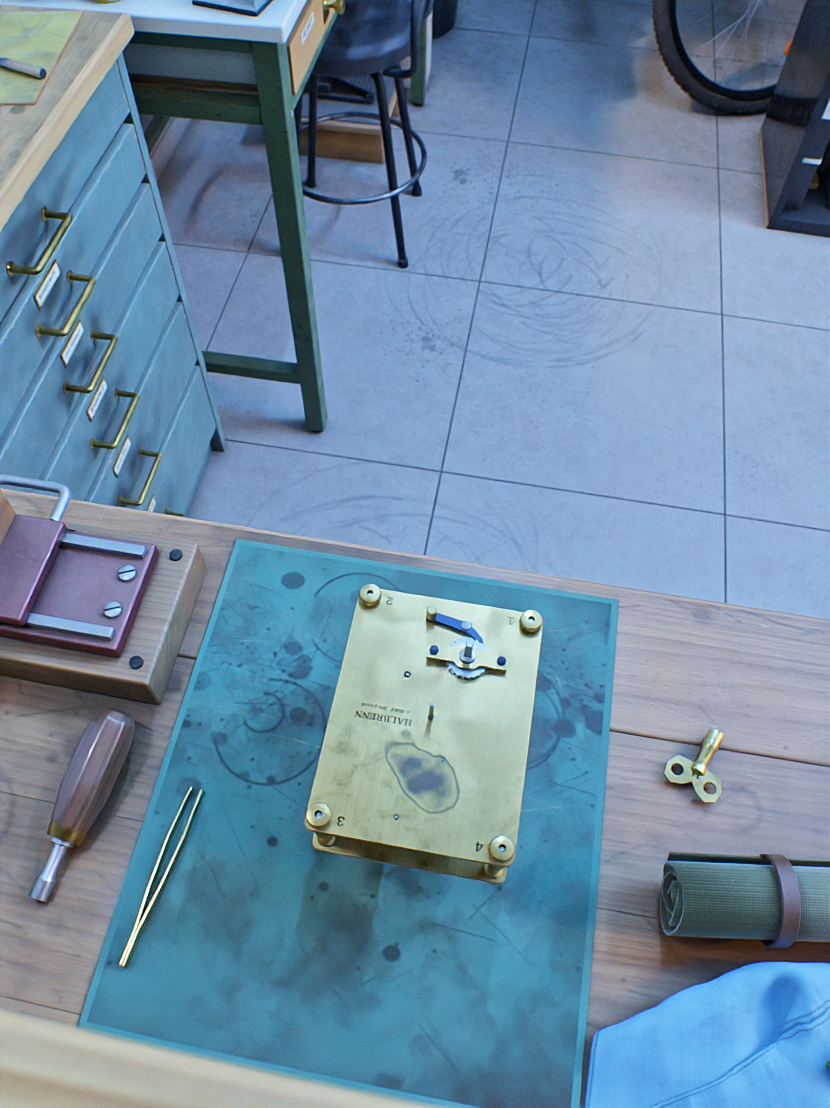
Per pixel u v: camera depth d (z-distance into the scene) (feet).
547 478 6.109
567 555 5.785
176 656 2.159
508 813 1.632
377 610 1.852
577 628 2.210
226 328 6.849
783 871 1.736
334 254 7.301
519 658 1.797
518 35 9.153
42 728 2.070
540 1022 1.746
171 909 1.855
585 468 6.156
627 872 1.907
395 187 6.670
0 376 3.330
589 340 6.802
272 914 1.852
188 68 4.224
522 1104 1.669
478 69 8.795
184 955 1.808
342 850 1.751
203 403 5.625
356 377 6.586
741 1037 1.685
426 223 7.515
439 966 1.801
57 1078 0.478
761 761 2.038
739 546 5.829
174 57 4.185
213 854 1.916
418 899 1.871
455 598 2.253
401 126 7.149
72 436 3.978
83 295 3.636
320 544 2.341
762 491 6.064
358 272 7.188
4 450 3.446
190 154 8.027
